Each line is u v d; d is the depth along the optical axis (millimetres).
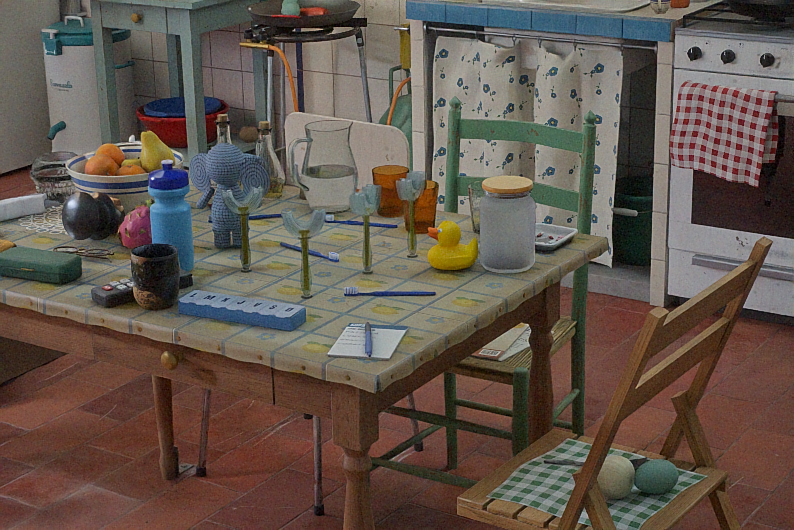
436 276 2832
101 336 2793
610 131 4778
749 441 3896
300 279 2833
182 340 2602
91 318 2707
